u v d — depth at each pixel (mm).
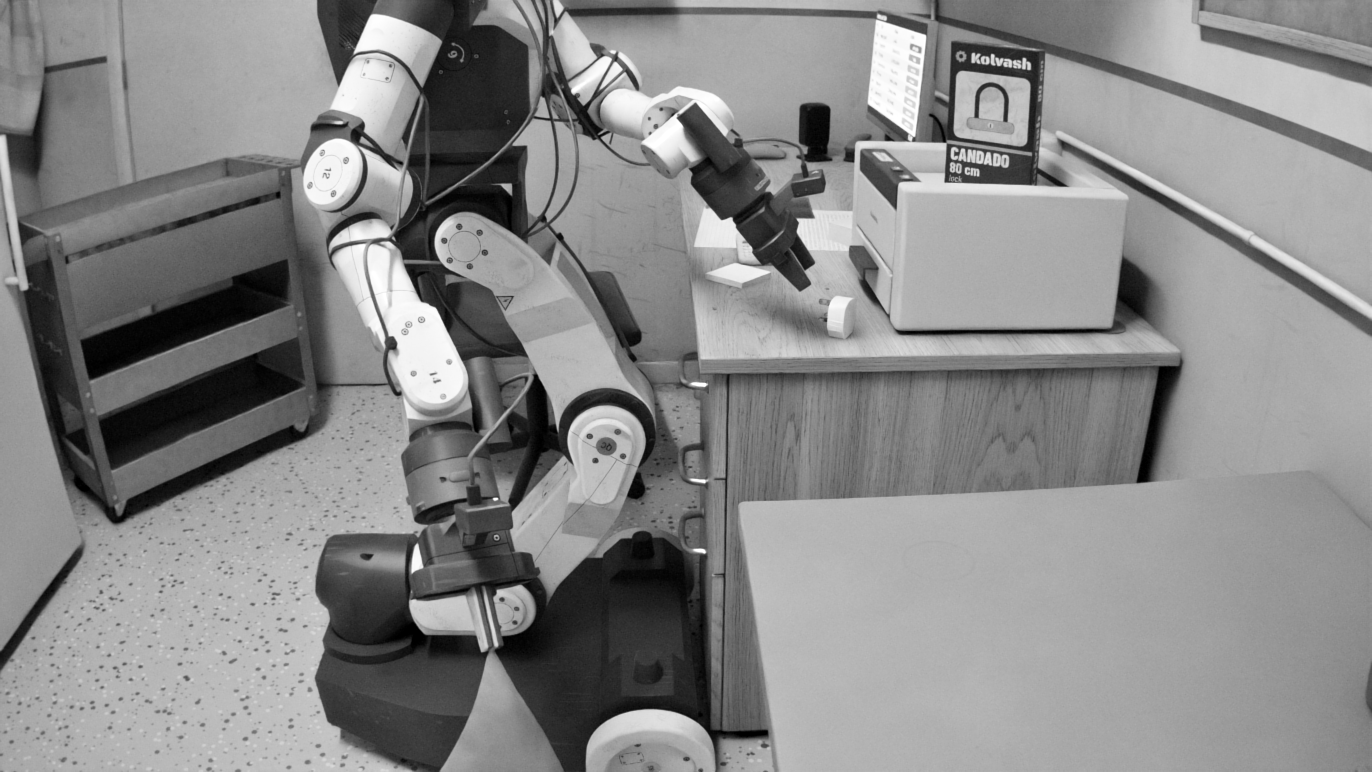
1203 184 1324
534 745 977
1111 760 657
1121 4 1533
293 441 2687
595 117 1513
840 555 930
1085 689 736
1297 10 1006
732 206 1351
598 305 1515
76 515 2253
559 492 1530
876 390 1410
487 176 1321
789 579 895
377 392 2998
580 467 1467
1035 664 770
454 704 1503
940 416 1431
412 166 1308
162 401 2594
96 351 2375
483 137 1272
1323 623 779
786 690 754
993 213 1377
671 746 1460
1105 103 1645
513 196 1369
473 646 1644
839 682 761
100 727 1560
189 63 2605
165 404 2605
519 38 1219
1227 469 1276
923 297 1423
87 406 2068
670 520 2352
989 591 869
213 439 2408
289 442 2681
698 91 1361
